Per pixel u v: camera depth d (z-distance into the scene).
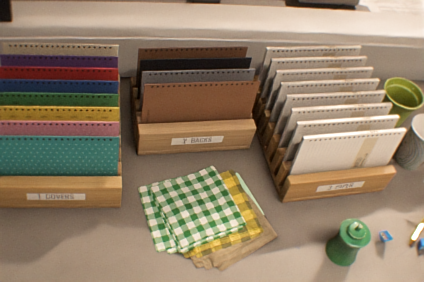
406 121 1.238
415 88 1.192
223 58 1.034
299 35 1.185
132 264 0.924
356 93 1.034
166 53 1.038
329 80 1.045
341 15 1.256
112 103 0.952
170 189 1.017
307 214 1.040
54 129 0.895
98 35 1.090
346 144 0.983
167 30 1.130
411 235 1.044
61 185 0.921
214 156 1.092
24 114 0.904
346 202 1.071
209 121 1.058
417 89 1.188
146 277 0.914
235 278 0.937
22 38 1.058
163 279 0.916
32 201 0.942
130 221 0.975
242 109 1.059
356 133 0.970
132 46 1.118
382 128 1.026
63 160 0.909
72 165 0.922
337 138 0.963
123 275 0.909
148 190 1.017
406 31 1.261
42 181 0.920
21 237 0.922
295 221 1.026
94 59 0.992
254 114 1.152
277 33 1.177
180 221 0.976
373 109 1.028
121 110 1.130
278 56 1.093
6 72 0.949
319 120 0.976
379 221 1.054
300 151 0.968
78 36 1.080
